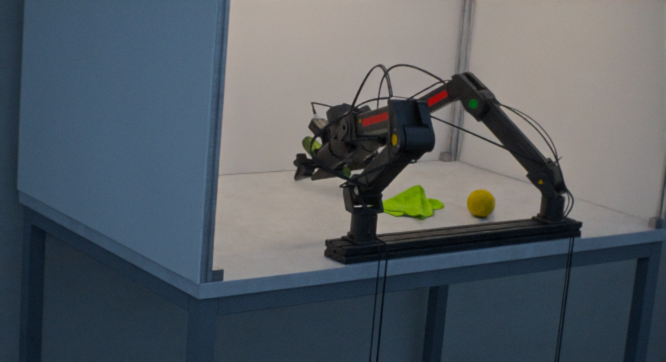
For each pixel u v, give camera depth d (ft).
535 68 14.144
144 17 10.403
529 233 11.921
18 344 13.056
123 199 10.829
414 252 11.222
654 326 17.807
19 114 12.559
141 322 13.724
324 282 10.714
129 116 10.672
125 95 10.701
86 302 13.348
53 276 13.099
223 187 13.051
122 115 10.757
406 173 14.303
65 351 13.341
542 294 16.592
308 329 14.842
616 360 17.559
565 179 13.918
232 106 13.451
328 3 13.823
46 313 13.144
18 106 12.537
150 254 10.554
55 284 13.128
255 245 11.187
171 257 10.313
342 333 15.100
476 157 14.915
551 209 12.105
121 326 13.612
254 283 10.340
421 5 14.495
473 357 16.216
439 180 14.104
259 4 13.370
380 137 12.843
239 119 13.529
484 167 14.828
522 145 12.148
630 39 13.138
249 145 13.661
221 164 13.525
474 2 14.764
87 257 13.248
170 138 10.215
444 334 15.894
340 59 14.057
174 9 10.060
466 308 15.986
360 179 10.869
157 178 10.399
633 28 13.100
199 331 10.194
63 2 11.423
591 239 12.325
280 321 14.623
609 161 13.447
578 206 13.467
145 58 10.428
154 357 13.893
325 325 14.952
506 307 16.321
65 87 11.485
